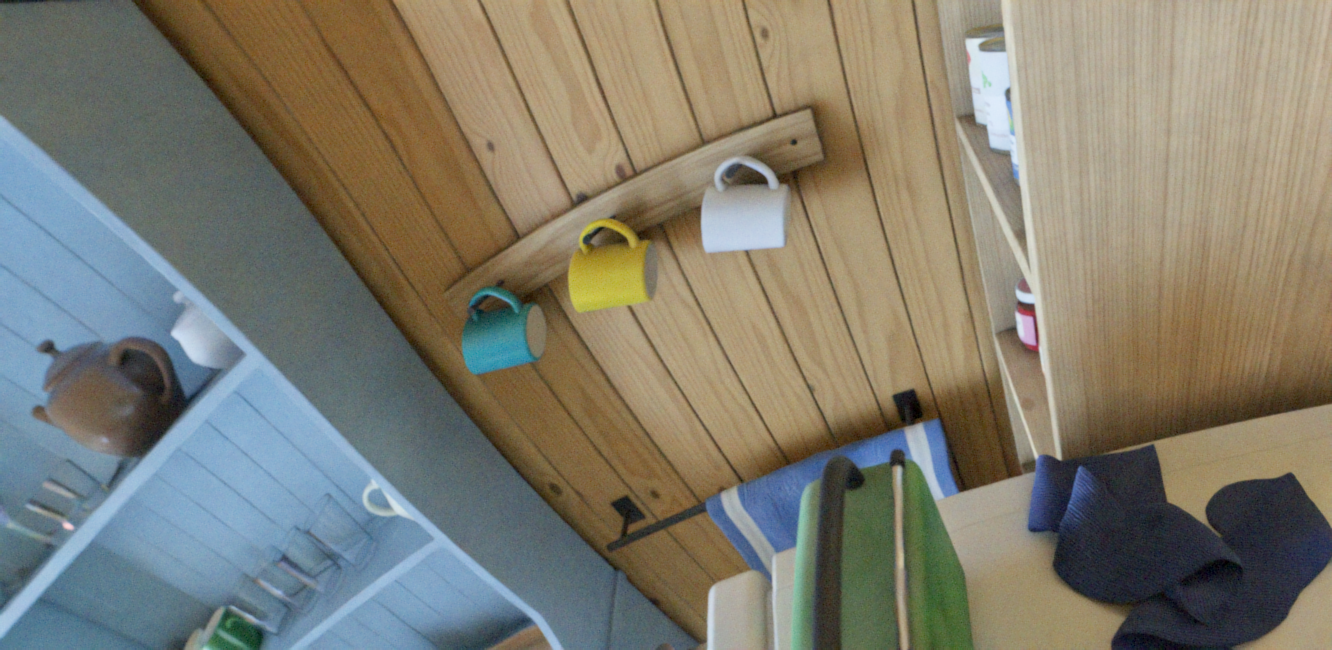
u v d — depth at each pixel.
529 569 0.646
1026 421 0.758
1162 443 0.488
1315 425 0.506
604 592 0.840
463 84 0.226
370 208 0.241
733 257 0.599
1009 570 0.428
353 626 0.573
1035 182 0.298
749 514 0.864
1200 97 0.278
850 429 0.918
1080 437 0.494
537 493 0.701
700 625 1.137
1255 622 0.411
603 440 0.705
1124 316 0.405
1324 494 0.470
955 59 0.491
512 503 0.618
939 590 0.308
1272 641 0.409
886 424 0.943
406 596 0.624
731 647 0.397
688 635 1.110
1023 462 1.106
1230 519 0.449
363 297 0.288
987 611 0.412
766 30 0.384
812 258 0.654
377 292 0.314
